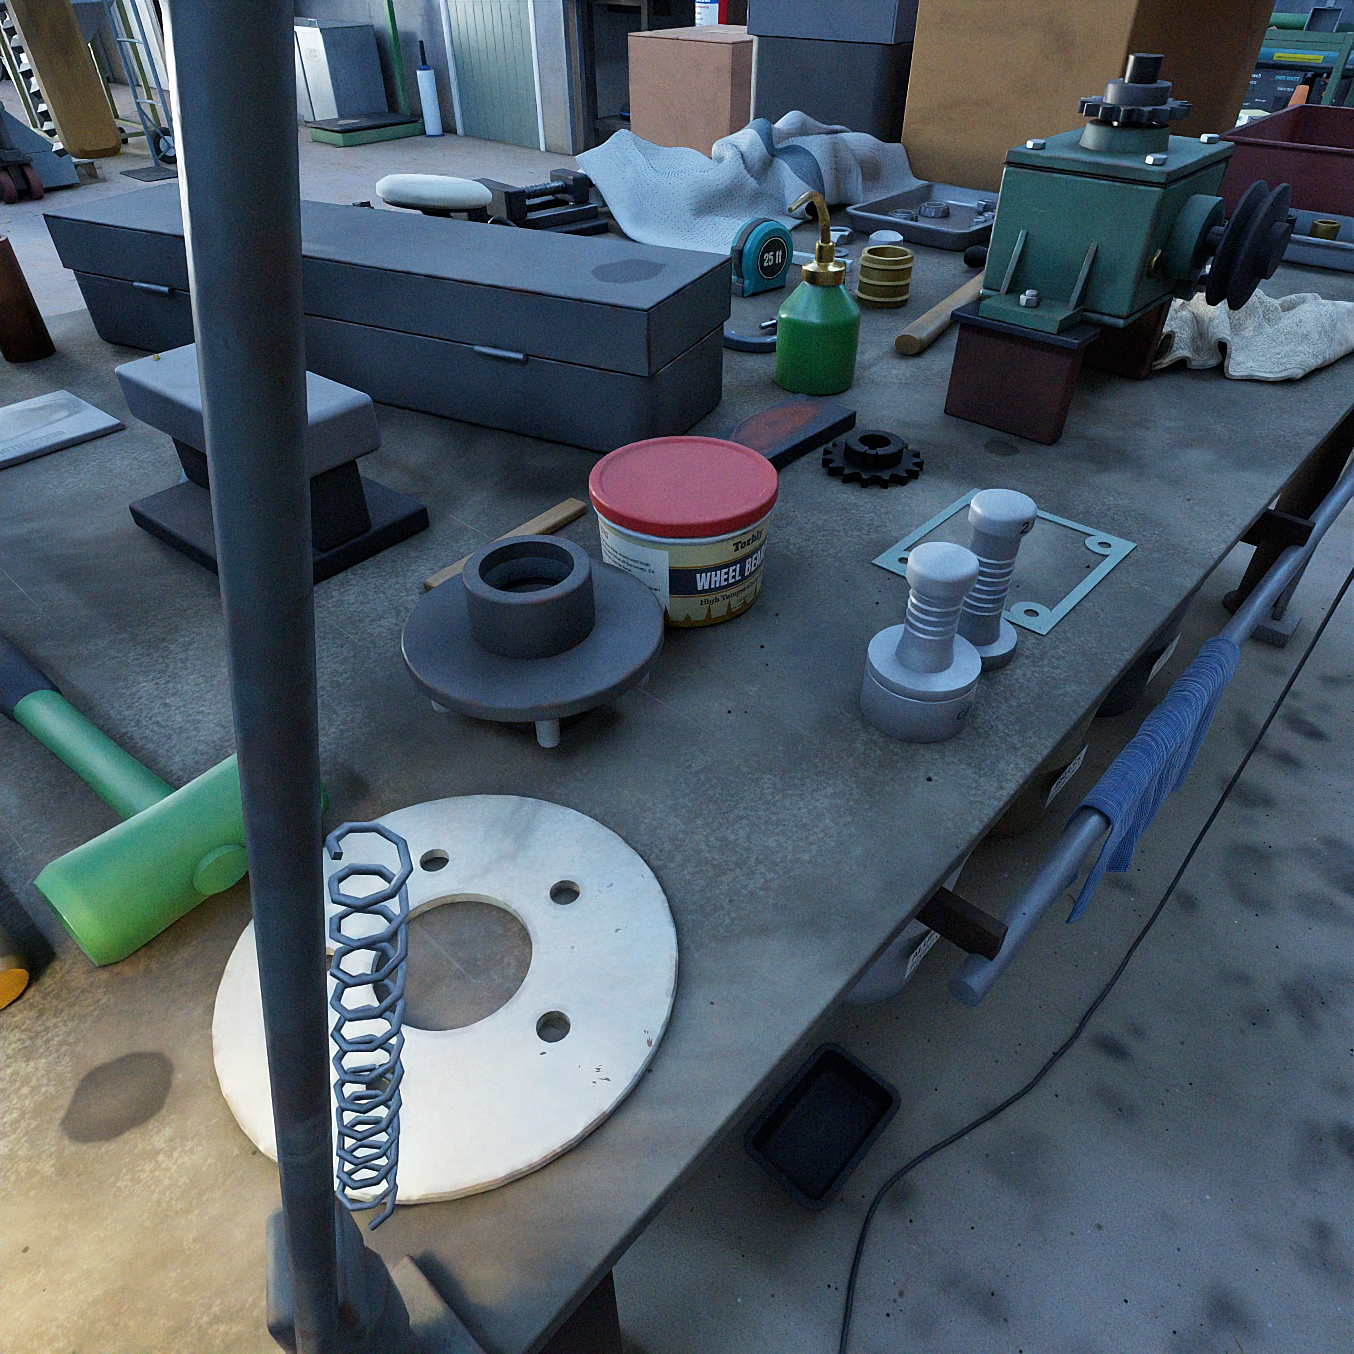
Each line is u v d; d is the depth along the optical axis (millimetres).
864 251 1086
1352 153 1261
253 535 89
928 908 589
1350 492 1044
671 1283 1012
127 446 815
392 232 874
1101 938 1352
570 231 1331
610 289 733
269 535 89
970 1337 971
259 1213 328
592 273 767
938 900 579
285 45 70
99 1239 322
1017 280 792
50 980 401
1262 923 1370
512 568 513
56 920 425
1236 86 1544
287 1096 145
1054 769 1392
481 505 728
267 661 97
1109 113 722
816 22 1565
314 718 108
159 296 934
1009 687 551
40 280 3924
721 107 2136
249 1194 333
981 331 796
